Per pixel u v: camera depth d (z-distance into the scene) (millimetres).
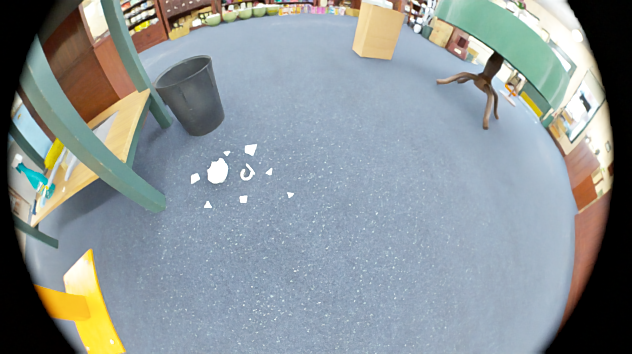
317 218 479
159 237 389
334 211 493
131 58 336
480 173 607
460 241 431
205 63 545
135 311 221
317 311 333
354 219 482
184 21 1863
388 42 1082
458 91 1103
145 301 257
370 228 467
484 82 791
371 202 514
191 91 455
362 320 317
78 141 134
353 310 335
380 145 650
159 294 288
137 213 415
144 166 525
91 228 317
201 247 399
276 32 1485
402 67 1162
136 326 188
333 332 299
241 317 306
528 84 1807
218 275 363
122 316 184
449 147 683
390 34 1019
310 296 356
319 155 604
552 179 646
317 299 352
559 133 1188
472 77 852
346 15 2581
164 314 255
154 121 675
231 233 434
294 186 532
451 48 2088
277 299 346
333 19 2131
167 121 630
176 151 578
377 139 667
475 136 767
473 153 680
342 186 541
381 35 1026
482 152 695
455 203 516
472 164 635
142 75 417
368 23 949
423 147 665
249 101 760
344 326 309
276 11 2149
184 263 363
